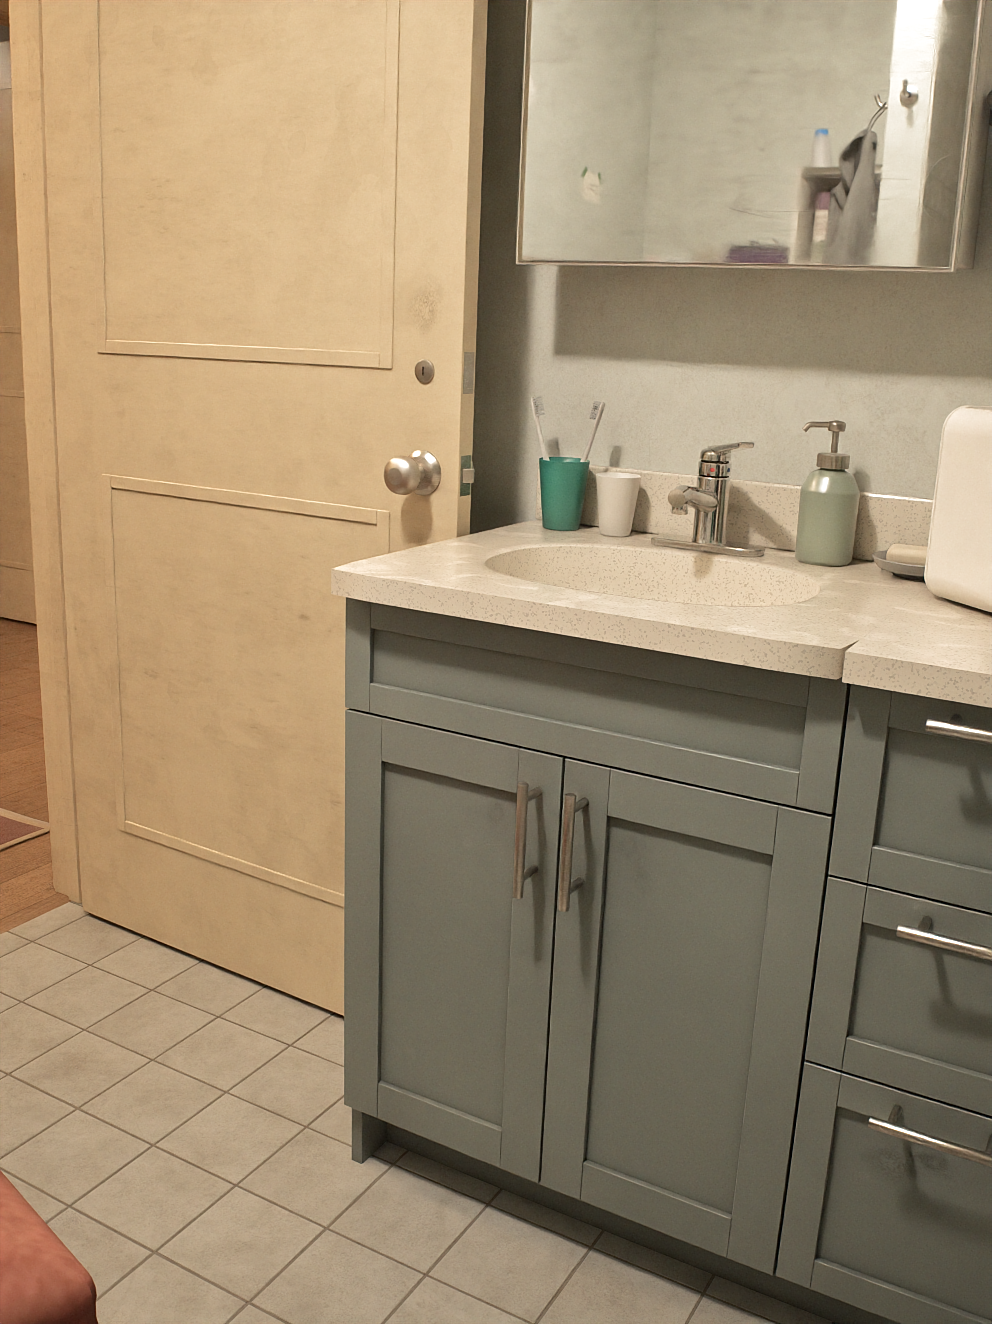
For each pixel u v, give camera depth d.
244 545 1.919
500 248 1.821
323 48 1.659
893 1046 1.236
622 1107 1.419
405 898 1.516
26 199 2.082
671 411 1.742
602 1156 1.449
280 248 1.766
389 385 1.714
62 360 2.057
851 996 1.240
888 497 1.598
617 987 1.388
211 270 1.843
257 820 2.028
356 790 1.509
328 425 1.784
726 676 1.236
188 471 1.952
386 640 1.449
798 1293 1.437
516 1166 1.508
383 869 1.524
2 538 4.478
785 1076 1.296
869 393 1.601
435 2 1.556
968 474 1.310
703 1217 1.386
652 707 1.294
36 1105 1.761
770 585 1.558
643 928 1.355
